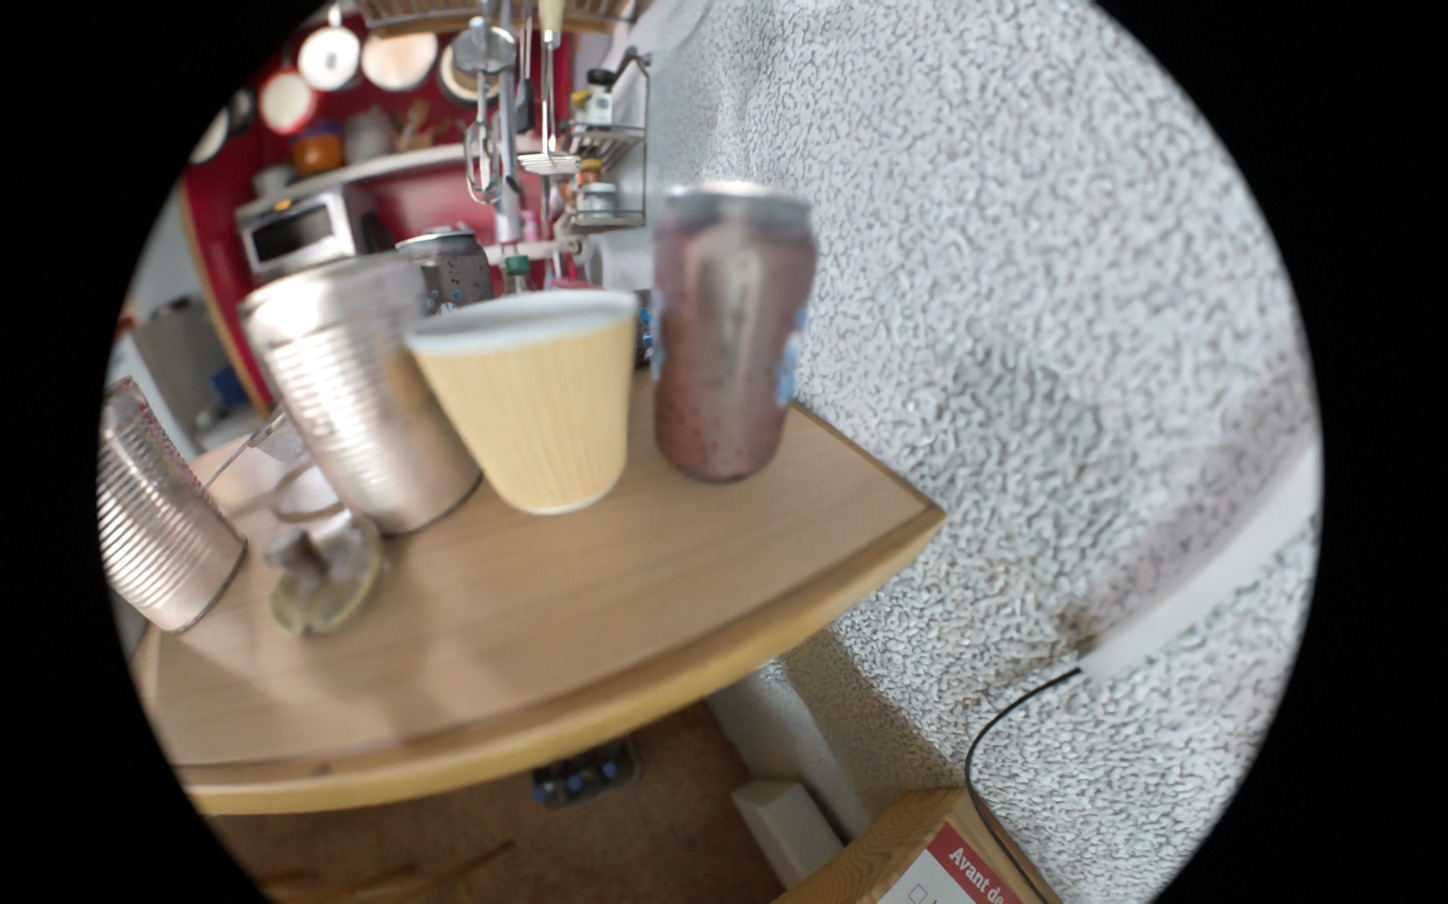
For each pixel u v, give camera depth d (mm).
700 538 128
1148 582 65
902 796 200
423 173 873
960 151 84
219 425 544
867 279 156
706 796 722
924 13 53
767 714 481
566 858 535
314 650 64
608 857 558
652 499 143
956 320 121
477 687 73
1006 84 52
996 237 91
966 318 117
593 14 202
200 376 489
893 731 217
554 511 131
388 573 95
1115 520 77
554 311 139
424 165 814
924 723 185
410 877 353
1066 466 93
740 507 143
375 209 817
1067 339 81
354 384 73
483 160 201
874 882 110
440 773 57
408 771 50
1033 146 59
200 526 53
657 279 102
